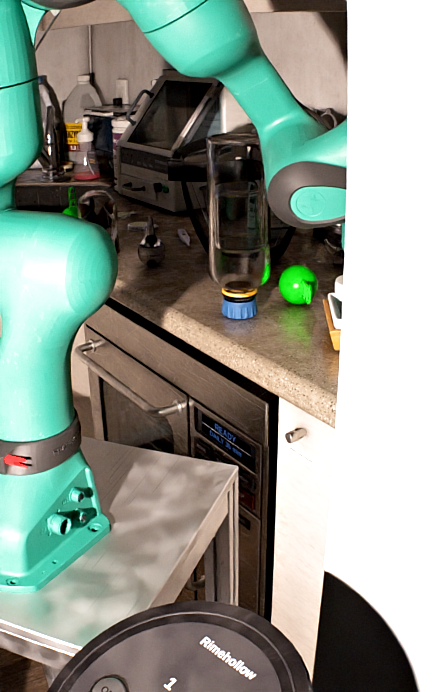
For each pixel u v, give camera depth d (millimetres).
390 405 418
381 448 433
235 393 1092
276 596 1151
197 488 974
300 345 1053
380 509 445
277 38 1749
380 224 392
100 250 728
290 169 824
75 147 2458
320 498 994
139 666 414
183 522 905
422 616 431
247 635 411
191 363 1178
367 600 475
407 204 373
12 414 799
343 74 1602
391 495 434
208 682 393
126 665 417
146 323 1307
